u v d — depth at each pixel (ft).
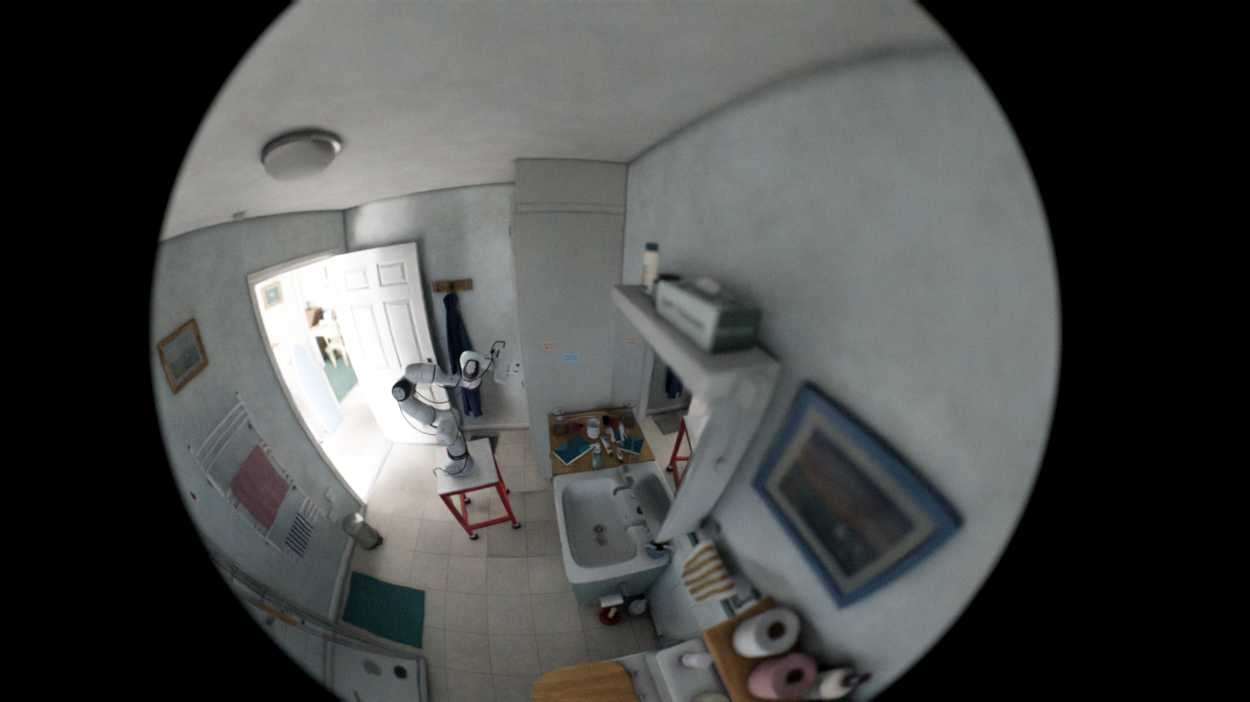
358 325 5.224
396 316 5.477
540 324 4.741
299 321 5.460
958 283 0.353
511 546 4.657
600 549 3.177
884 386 0.727
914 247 0.537
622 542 3.292
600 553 3.108
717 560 1.557
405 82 0.874
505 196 5.723
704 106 1.550
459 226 5.723
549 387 5.330
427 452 6.883
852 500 0.750
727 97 1.316
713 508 2.028
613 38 0.828
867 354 0.829
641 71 1.167
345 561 2.563
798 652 0.504
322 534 2.352
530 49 0.893
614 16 0.639
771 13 0.385
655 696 1.135
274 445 1.999
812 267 1.128
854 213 0.806
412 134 1.758
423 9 0.337
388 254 4.840
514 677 1.679
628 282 4.351
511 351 4.561
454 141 2.283
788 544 1.102
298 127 0.628
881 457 0.645
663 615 2.729
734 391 1.306
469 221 5.743
